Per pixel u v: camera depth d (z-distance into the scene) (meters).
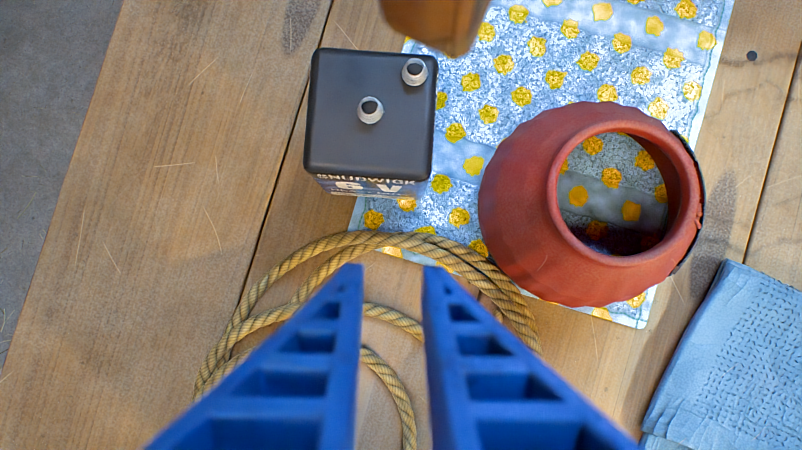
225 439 0.079
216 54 0.420
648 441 0.398
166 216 0.414
